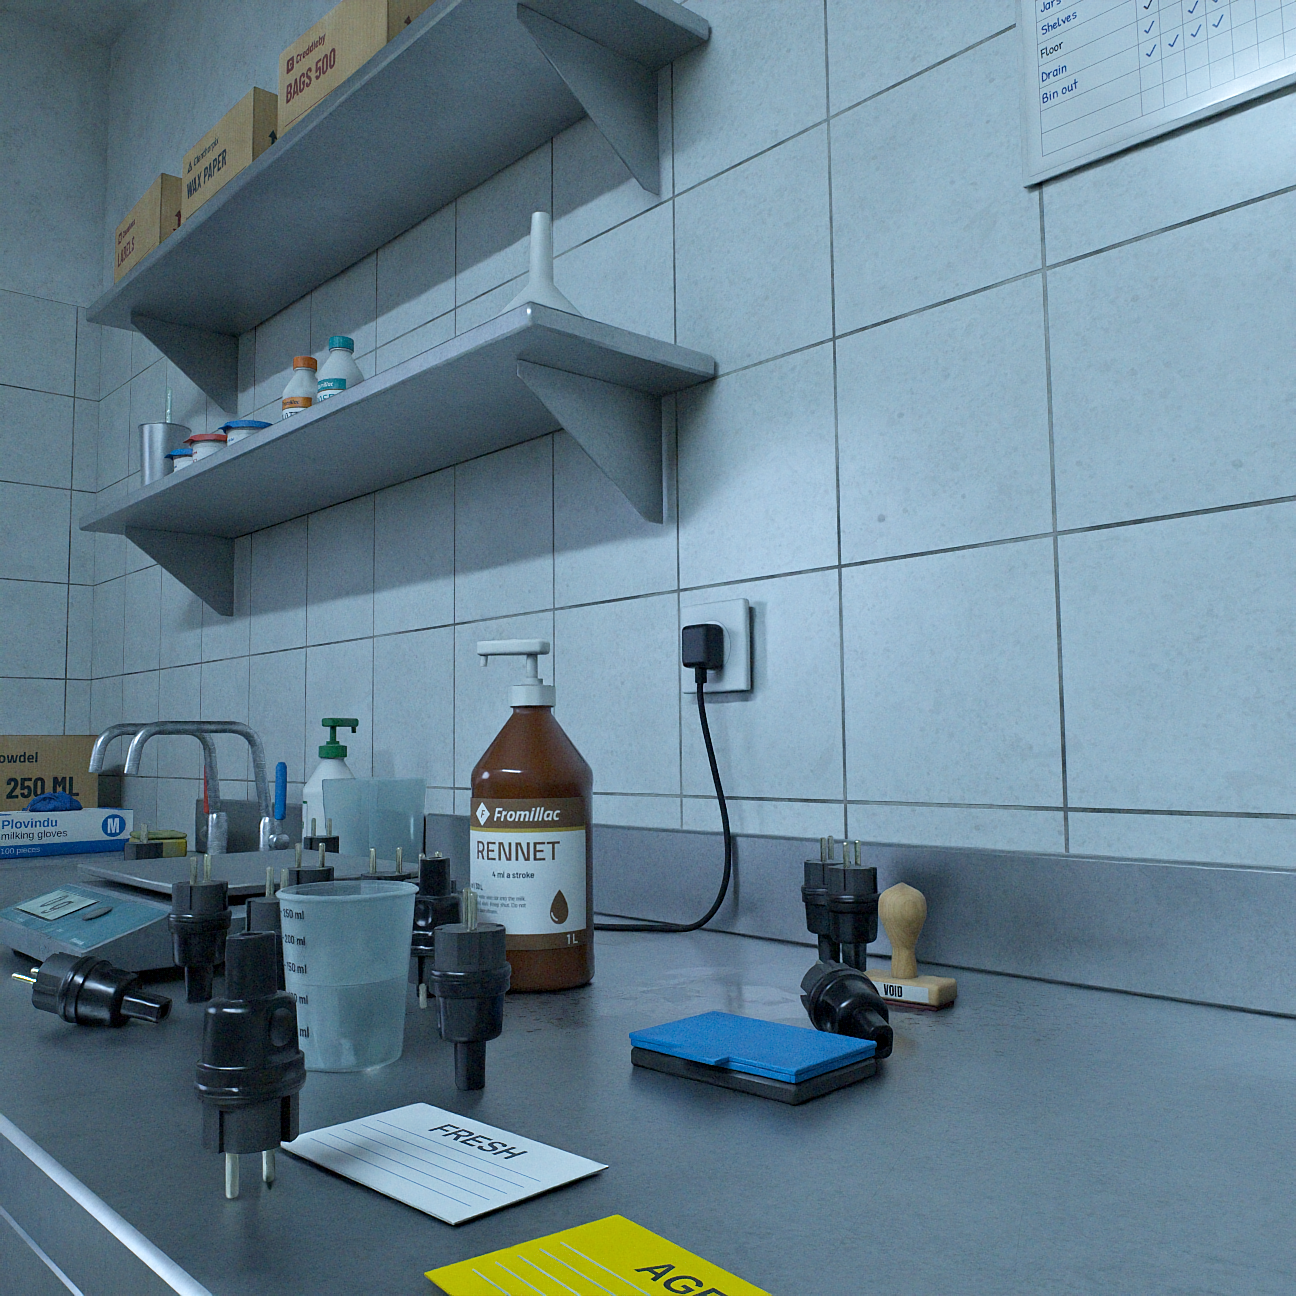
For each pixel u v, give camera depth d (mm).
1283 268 751
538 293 1124
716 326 1134
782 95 1083
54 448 2462
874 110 1003
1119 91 831
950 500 930
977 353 918
